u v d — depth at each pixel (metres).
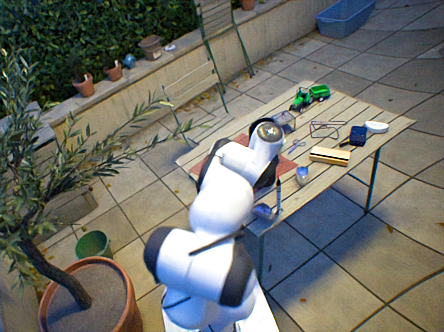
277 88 2.949
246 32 3.141
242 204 0.614
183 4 3.265
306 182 1.229
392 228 1.690
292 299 1.627
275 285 1.710
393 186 1.874
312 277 1.670
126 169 2.810
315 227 1.867
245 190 0.648
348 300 1.524
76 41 2.855
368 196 1.699
